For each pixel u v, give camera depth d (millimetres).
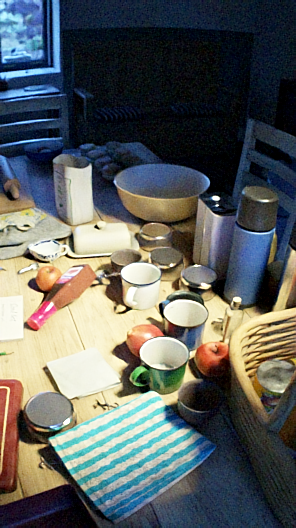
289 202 1638
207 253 1049
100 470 632
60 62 3355
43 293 1031
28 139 3682
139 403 741
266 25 3504
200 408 748
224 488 619
